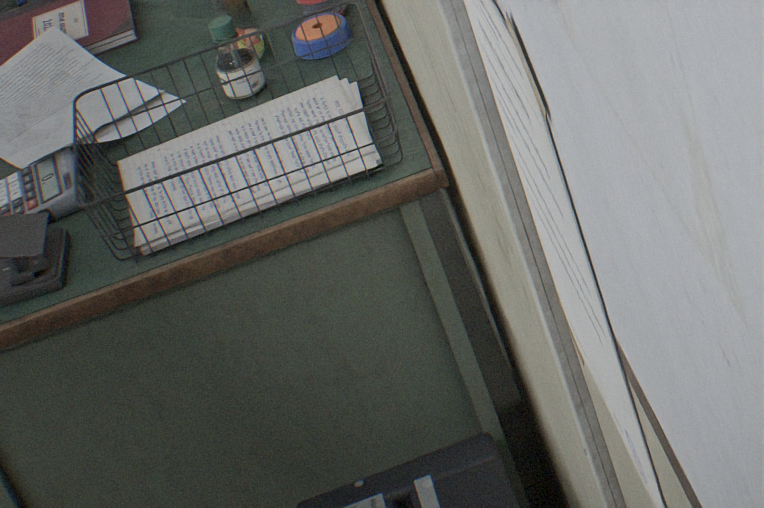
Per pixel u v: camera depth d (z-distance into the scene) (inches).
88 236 82.43
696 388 22.40
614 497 45.09
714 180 15.79
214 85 92.34
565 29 22.36
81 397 82.61
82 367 81.91
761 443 18.66
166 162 85.50
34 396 81.80
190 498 87.10
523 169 36.99
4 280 79.67
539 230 38.87
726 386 19.70
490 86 38.67
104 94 94.15
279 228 79.53
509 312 76.75
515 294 64.22
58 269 79.48
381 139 79.99
